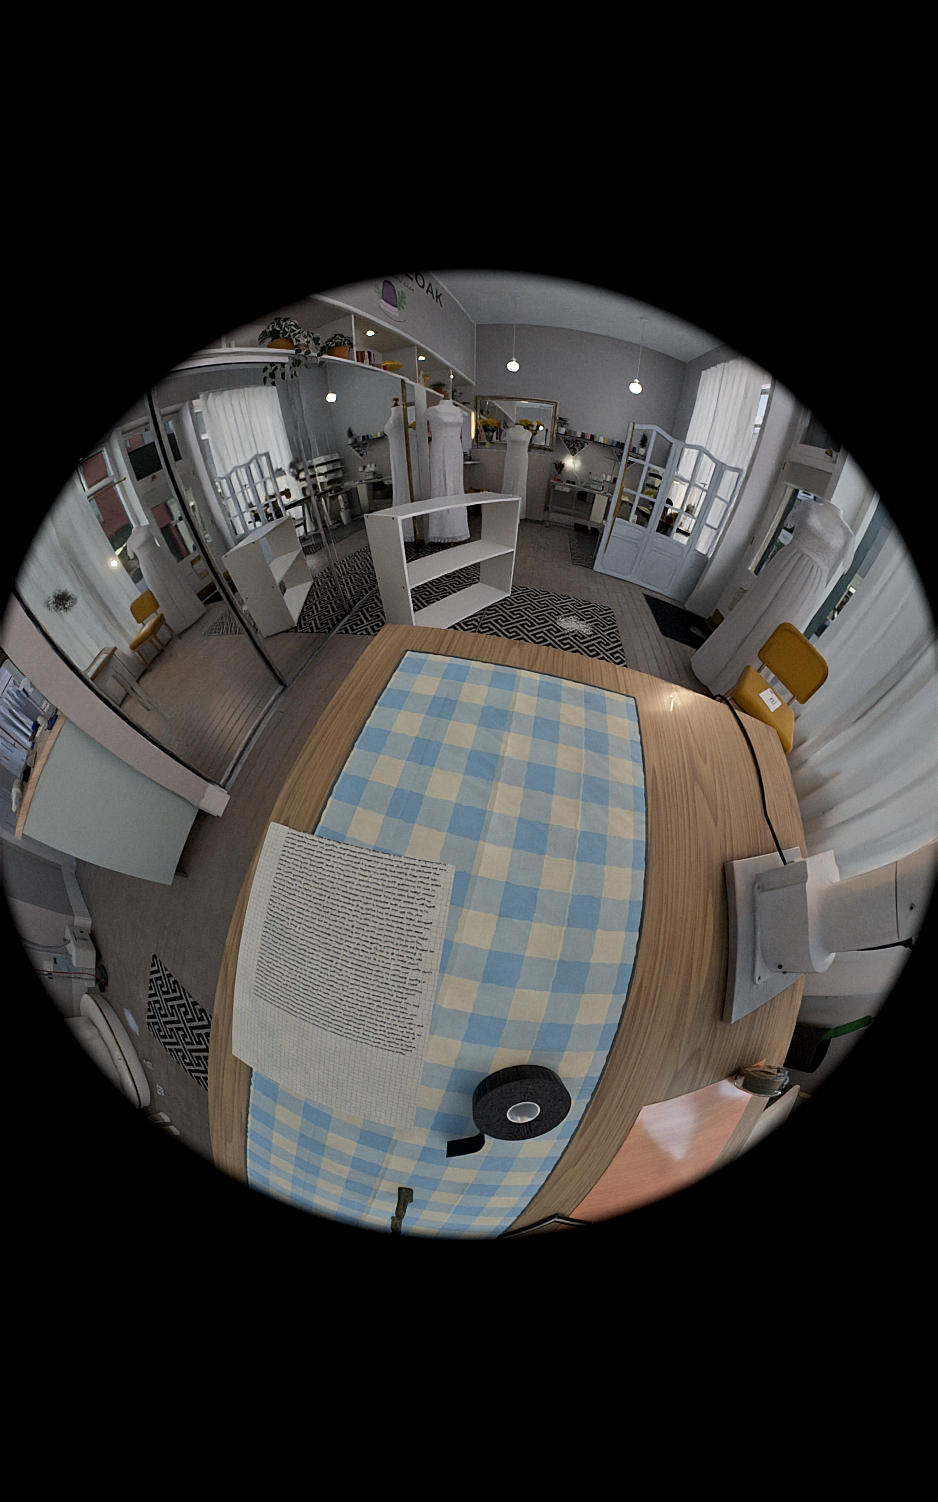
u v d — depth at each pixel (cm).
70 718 22.2
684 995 15.0
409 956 18.8
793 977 10.3
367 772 27.5
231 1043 10.8
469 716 31.1
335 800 25.9
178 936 64.1
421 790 26.6
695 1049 10.9
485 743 29.4
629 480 234.3
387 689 33.3
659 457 179.7
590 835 24.3
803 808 68.0
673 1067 10.4
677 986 15.7
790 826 22.6
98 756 36.9
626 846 23.5
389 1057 13.5
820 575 40.0
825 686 59.2
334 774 27.4
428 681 33.9
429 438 239.0
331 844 23.5
